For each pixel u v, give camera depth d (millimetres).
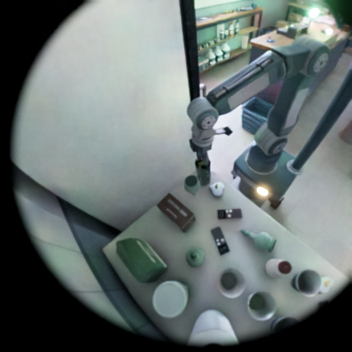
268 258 559
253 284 514
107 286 428
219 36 2732
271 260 533
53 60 279
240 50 3310
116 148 524
